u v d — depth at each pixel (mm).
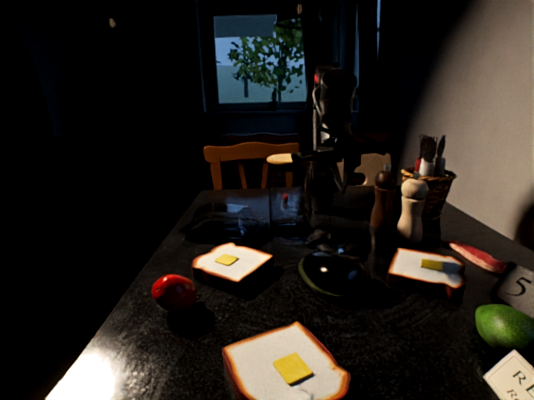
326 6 3312
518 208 954
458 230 715
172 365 358
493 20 1059
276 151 1360
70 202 2311
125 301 481
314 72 795
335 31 3037
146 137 3465
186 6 3167
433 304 456
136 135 3193
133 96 3128
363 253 620
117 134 3075
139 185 3015
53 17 2671
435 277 486
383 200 716
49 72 2551
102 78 2879
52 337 1380
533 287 430
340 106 475
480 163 1131
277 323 428
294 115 3566
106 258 2124
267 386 304
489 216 1089
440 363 349
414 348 374
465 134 1216
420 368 344
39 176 2683
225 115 3552
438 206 766
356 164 555
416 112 1634
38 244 2350
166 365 358
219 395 319
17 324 1483
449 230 717
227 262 543
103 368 352
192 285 451
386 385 324
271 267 567
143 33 3244
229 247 606
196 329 419
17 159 2607
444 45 1324
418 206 627
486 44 1077
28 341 1372
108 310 1570
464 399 310
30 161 2615
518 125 946
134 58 3328
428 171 752
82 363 360
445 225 747
